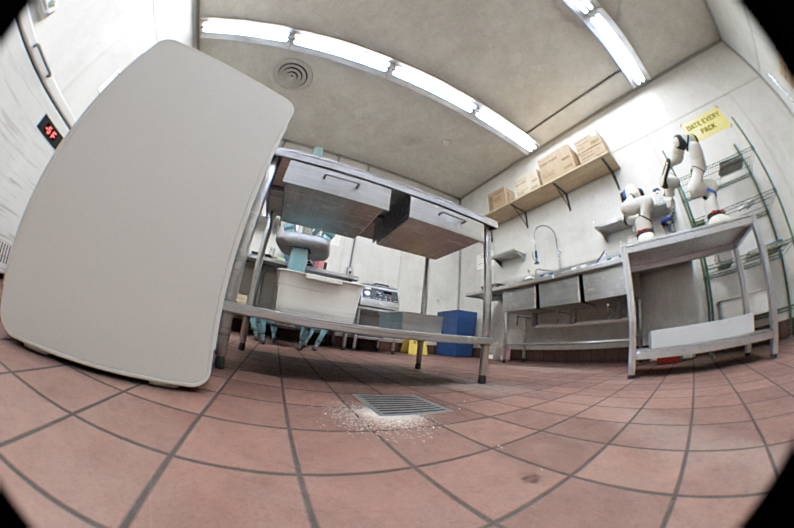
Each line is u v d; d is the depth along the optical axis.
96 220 0.275
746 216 0.329
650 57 1.028
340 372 1.110
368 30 1.842
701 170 0.614
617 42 1.092
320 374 0.975
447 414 0.562
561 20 1.222
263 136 0.583
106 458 0.089
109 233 0.299
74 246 0.235
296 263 2.024
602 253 1.927
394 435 0.403
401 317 1.167
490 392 0.852
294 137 3.633
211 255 0.471
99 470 0.068
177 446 0.185
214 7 1.255
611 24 0.942
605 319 1.748
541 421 0.453
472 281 4.108
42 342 0.150
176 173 0.412
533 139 3.031
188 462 0.165
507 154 3.477
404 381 1.055
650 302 1.507
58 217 0.202
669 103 1.163
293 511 0.146
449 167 4.061
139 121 0.326
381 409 0.571
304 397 0.586
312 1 1.453
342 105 2.970
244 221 0.537
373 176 1.043
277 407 0.461
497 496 0.186
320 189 0.934
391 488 0.217
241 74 0.519
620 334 1.732
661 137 1.379
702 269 1.021
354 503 0.178
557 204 2.793
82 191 0.244
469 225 1.216
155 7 0.680
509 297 2.594
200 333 0.429
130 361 0.302
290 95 2.776
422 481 0.236
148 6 0.601
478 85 2.389
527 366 1.953
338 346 3.277
